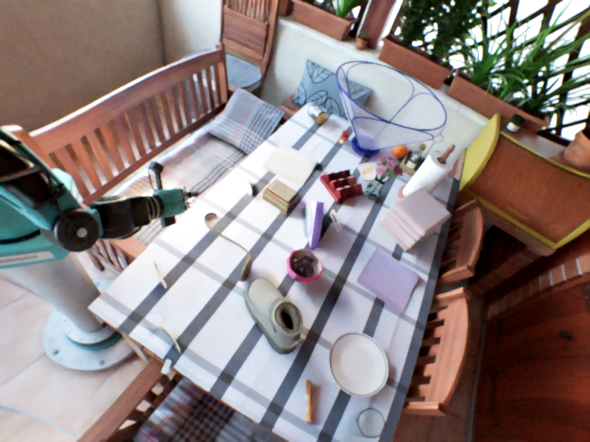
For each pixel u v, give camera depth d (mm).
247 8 2056
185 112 1655
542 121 1759
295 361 904
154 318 874
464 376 1845
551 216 1594
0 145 433
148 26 2367
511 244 1960
